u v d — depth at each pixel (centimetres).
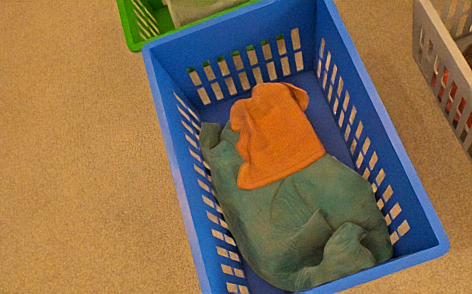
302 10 100.9
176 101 103.4
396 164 82.2
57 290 109.7
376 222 94.7
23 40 140.1
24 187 121.4
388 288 97.9
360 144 99.1
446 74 105.8
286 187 99.1
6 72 136.7
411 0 122.7
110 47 133.7
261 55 109.4
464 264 97.2
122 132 122.6
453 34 113.5
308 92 117.4
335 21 92.5
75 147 123.3
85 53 134.4
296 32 125.0
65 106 128.7
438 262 98.1
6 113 131.2
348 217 93.9
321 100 116.0
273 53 110.0
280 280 94.3
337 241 90.4
